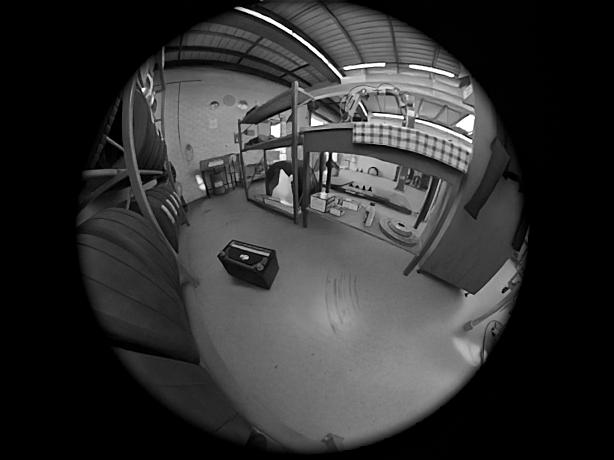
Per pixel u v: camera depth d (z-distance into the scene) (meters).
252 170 3.291
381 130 0.390
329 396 0.145
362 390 0.139
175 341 0.089
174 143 1.240
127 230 0.106
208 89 1.049
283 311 0.512
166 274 0.233
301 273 0.726
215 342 0.303
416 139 0.294
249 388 0.157
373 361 0.248
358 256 0.837
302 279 0.687
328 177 1.184
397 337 0.310
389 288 0.573
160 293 0.144
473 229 0.219
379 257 0.810
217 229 1.130
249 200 1.791
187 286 0.522
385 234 0.696
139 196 0.188
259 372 0.235
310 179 1.210
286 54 0.942
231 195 2.200
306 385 0.199
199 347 0.246
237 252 0.627
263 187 2.584
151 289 0.117
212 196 2.292
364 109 4.008
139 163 0.201
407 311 0.411
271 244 0.959
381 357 0.253
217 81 1.041
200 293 0.511
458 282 0.322
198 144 1.730
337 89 2.139
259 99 2.176
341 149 0.613
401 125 3.690
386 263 0.751
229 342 0.326
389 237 0.666
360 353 0.299
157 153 0.380
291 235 1.065
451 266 0.375
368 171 6.242
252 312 0.488
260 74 1.522
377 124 0.388
